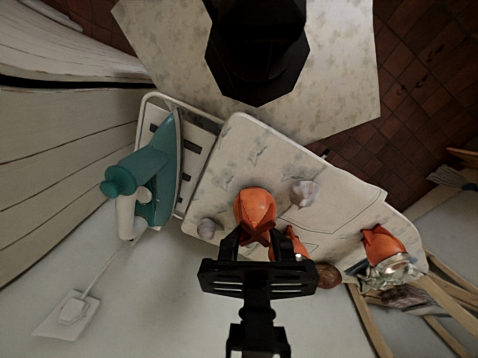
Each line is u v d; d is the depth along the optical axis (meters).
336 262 0.452
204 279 0.173
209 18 0.246
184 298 0.454
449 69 0.725
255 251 0.442
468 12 0.622
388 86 0.821
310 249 0.417
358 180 0.283
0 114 0.175
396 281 0.409
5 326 0.250
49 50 0.282
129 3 0.234
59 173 0.303
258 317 0.126
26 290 0.285
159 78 0.312
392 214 0.323
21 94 0.184
